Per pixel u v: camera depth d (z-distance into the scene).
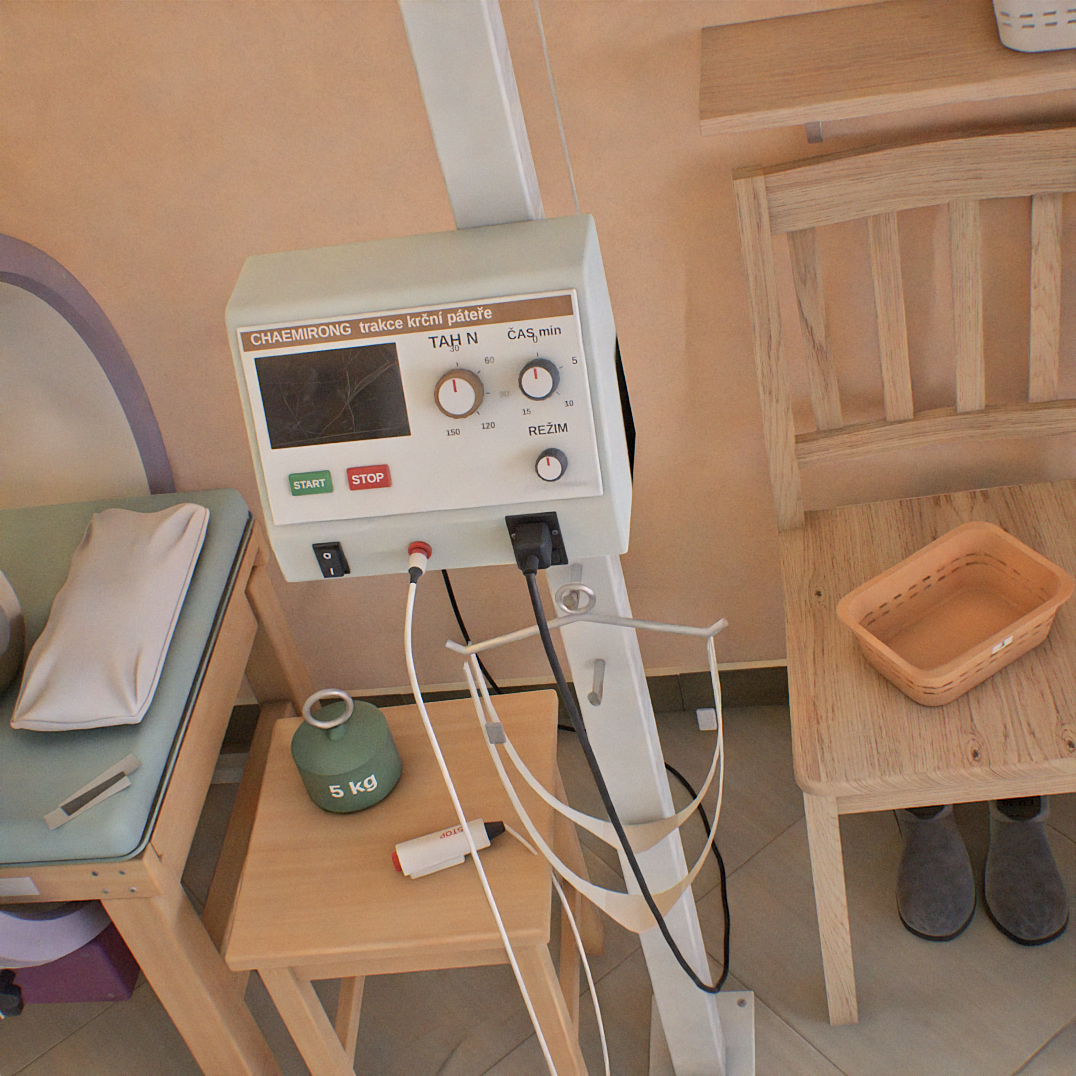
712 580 2.294
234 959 1.700
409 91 1.840
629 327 2.025
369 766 1.785
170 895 1.775
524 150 1.206
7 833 1.678
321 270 1.219
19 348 2.014
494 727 1.504
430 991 2.174
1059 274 1.855
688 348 2.039
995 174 1.785
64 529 2.046
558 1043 1.816
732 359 2.044
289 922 1.720
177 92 1.864
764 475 2.163
